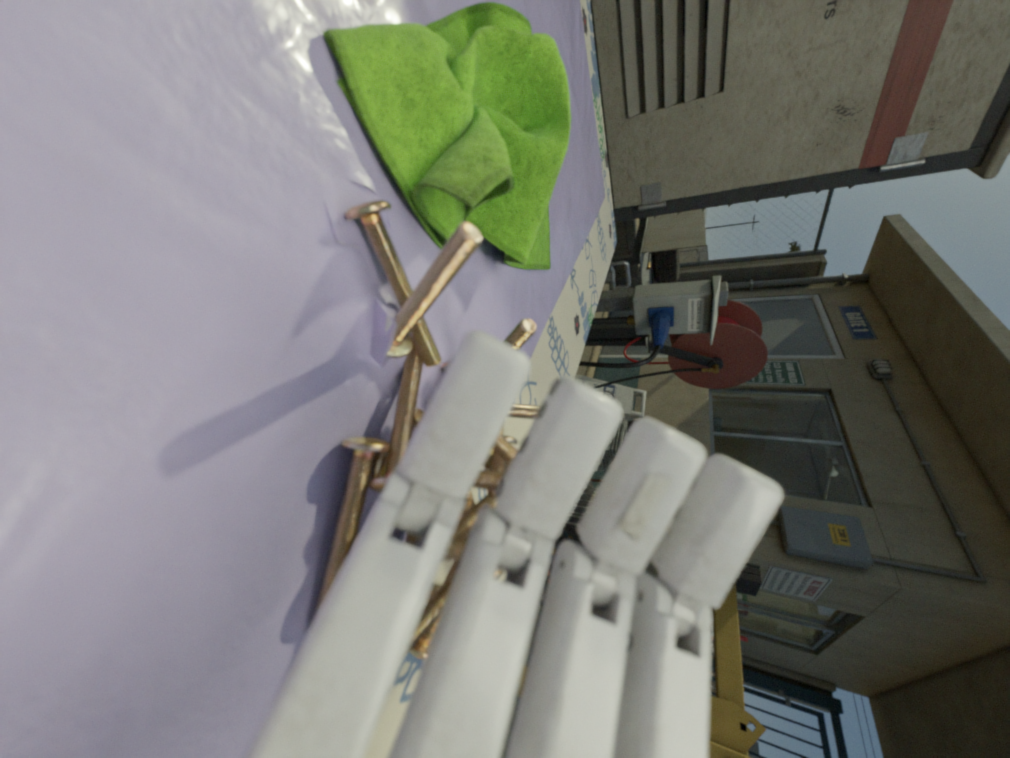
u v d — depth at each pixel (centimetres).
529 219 18.4
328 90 11.5
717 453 533.3
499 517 7.0
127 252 7.6
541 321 29.4
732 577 7.3
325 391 11.8
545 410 6.8
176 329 8.3
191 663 8.7
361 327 12.8
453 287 18.0
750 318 159.7
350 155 12.2
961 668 225.4
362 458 12.0
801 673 346.6
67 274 6.8
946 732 236.8
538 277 28.6
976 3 58.6
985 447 211.0
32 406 6.5
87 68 7.0
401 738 5.5
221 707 9.3
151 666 8.0
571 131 35.9
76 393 7.0
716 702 131.7
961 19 60.1
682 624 7.4
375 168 13.2
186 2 8.3
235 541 9.5
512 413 19.0
